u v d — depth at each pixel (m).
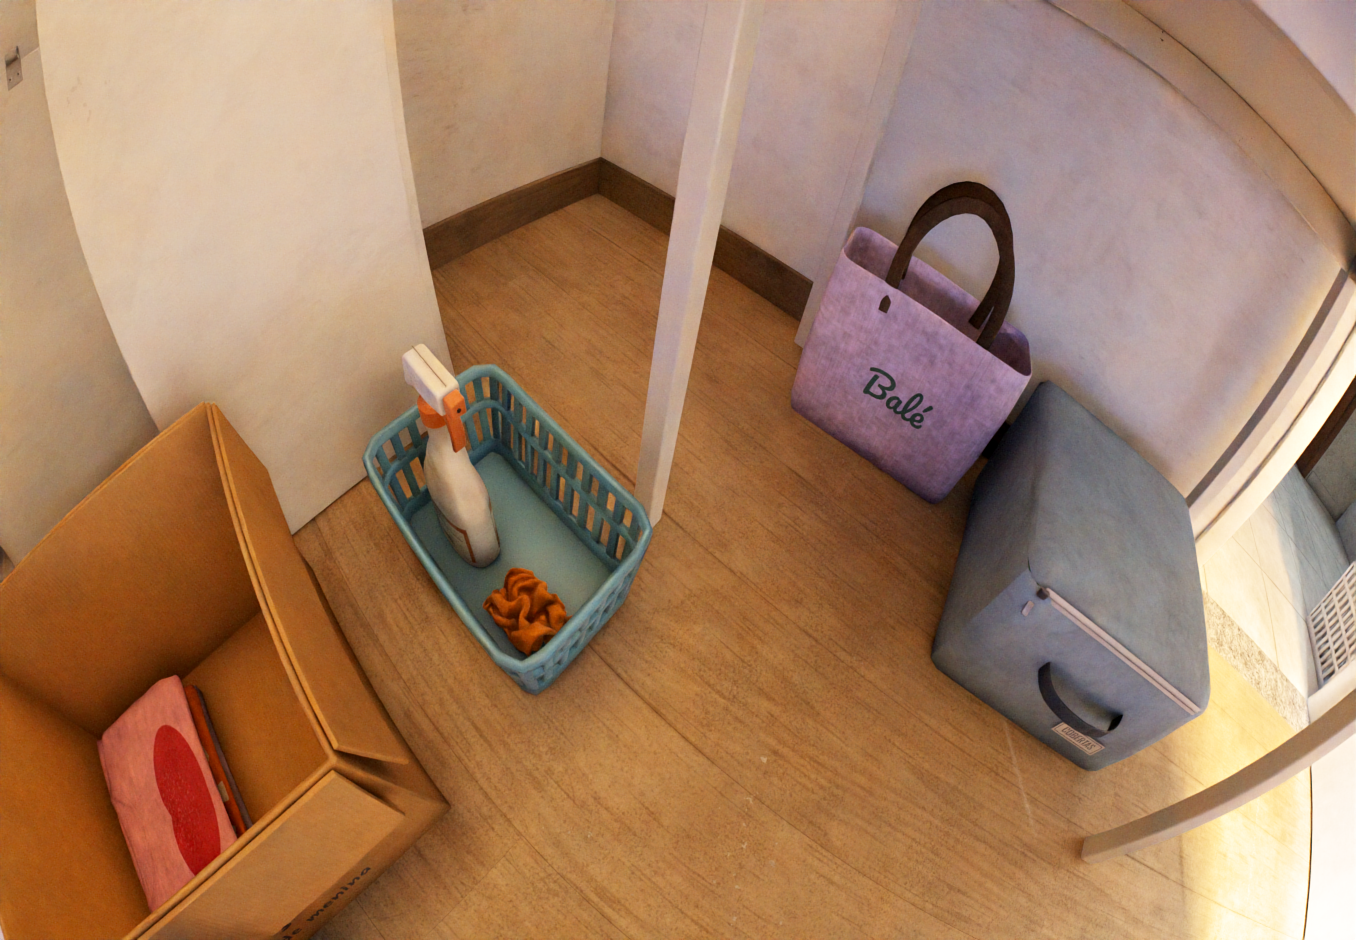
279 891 0.143
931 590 0.639
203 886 0.095
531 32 0.812
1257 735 0.427
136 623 0.247
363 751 0.211
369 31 0.391
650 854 0.379
